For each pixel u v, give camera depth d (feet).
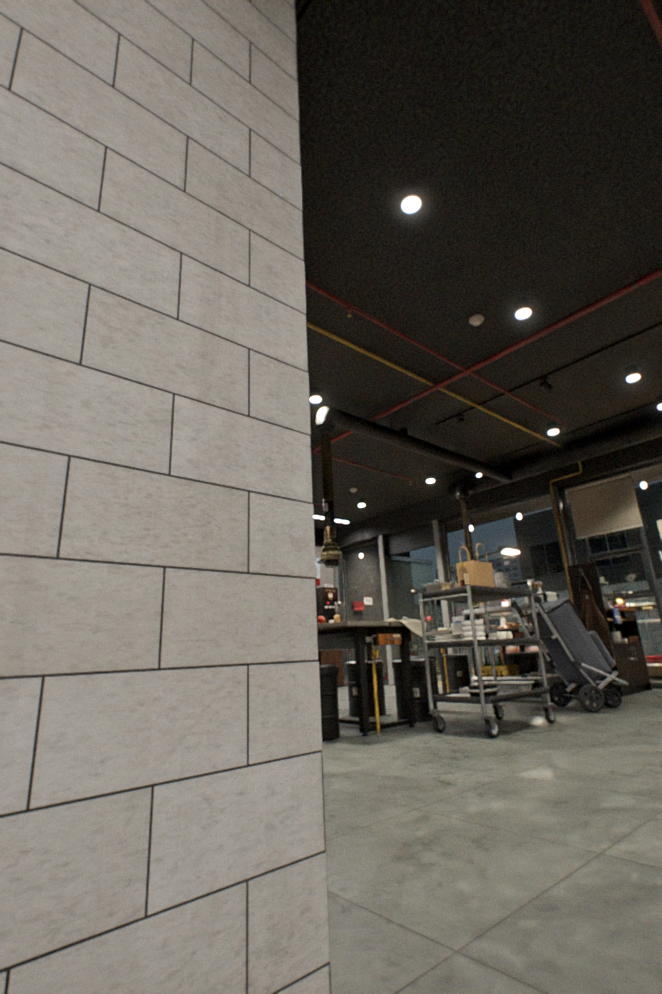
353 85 6.989
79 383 1.670
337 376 14.265
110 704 1.484
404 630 12.223
